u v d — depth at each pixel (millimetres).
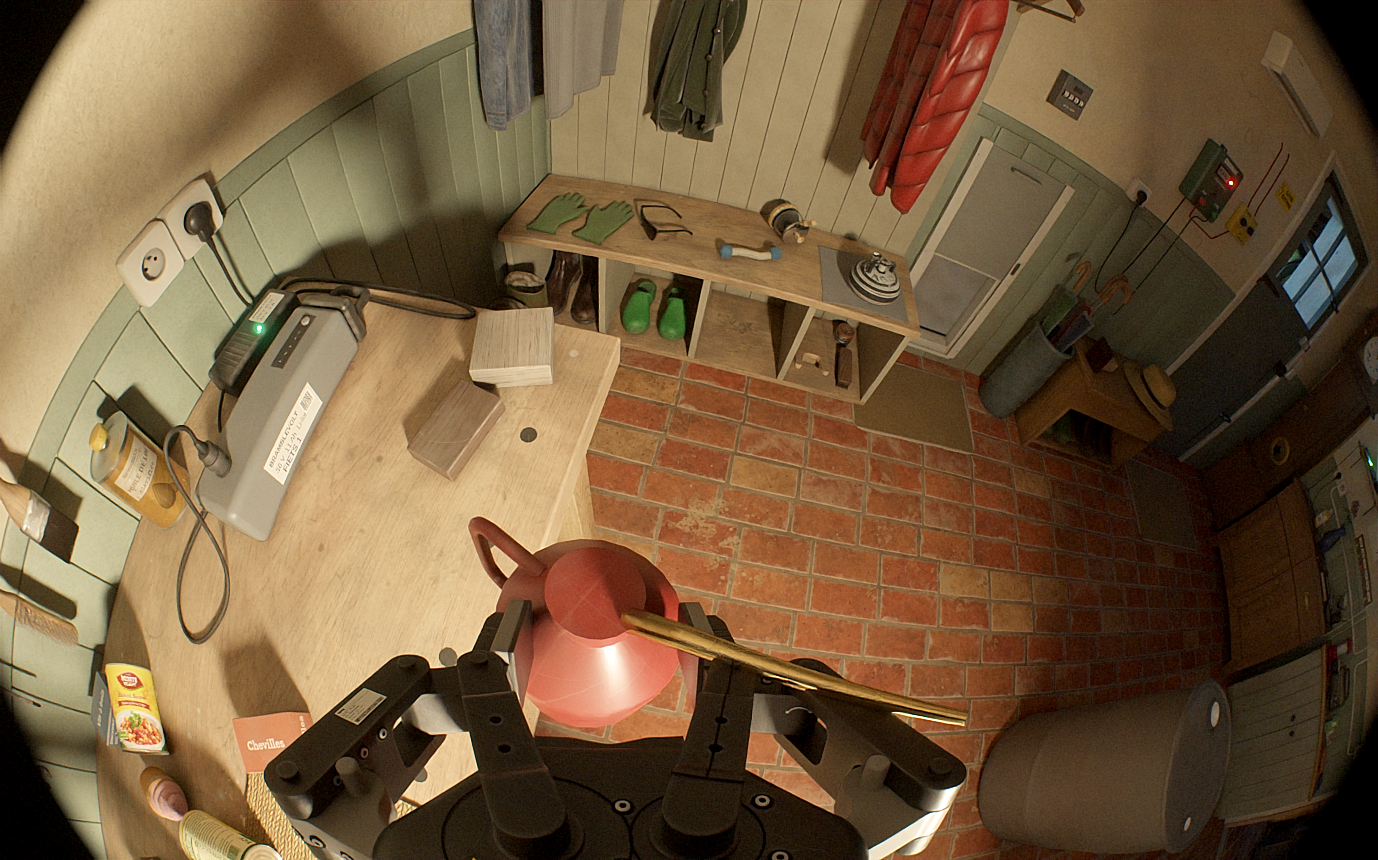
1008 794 834
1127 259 1189
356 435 441
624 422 1527
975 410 1804
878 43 924
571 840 52
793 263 1368
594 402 511
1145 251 1124
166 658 235
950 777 64
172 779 146
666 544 1334
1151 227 1039
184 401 387
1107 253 1211
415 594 370
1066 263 1321
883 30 887
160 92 168
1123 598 1394
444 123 830
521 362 483
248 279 470
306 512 383
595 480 1405
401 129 701
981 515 1528
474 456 454
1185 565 1527
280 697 276
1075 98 804
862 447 1609
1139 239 1101
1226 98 487
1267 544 1116
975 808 945
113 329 231
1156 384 1324
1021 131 1007
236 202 391
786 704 106
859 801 68
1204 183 735
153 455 284
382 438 445
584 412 501
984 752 1055
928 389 1804
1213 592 1450
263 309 459
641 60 1102
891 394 1754
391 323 529
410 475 430
